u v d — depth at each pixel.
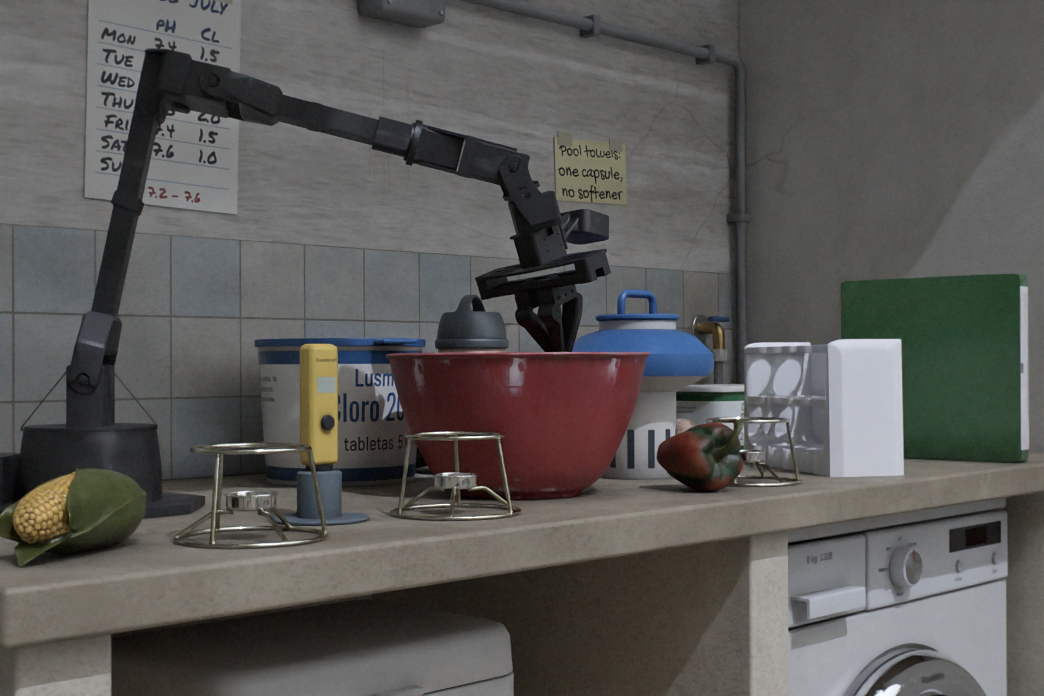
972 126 2.225
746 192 2.535
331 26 1.898
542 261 1.420
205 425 1.744
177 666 1.266
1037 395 2.149
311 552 1.052
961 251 2.238
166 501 1.344
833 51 2.406
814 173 2.433
